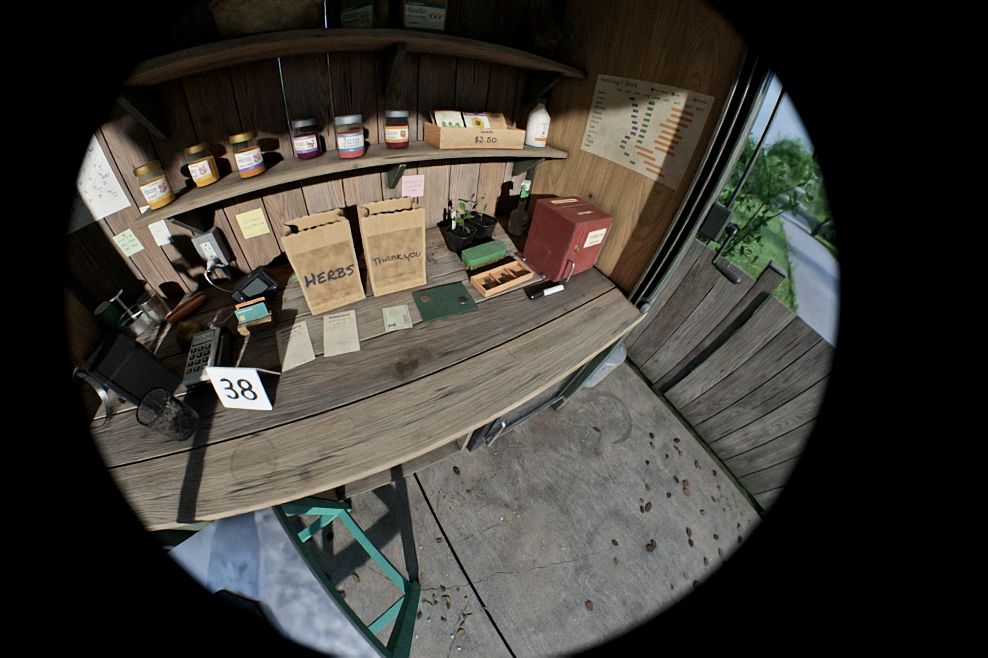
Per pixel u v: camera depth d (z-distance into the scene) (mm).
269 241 698
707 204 432
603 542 745
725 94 315
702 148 413
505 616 551
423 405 462
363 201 781
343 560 685
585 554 716
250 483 303
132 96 231
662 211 568
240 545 289
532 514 877
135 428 300
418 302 665
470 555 747
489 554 750
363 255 793
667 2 307
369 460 373
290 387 457
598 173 718
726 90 309
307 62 447
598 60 545
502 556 742
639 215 637
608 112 600
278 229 691
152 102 293
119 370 261
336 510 704
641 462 1012
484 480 1003
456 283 730
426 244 882
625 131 579
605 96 584
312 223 547
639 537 731
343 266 578
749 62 240
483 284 730
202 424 356
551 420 1235
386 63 505
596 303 705
